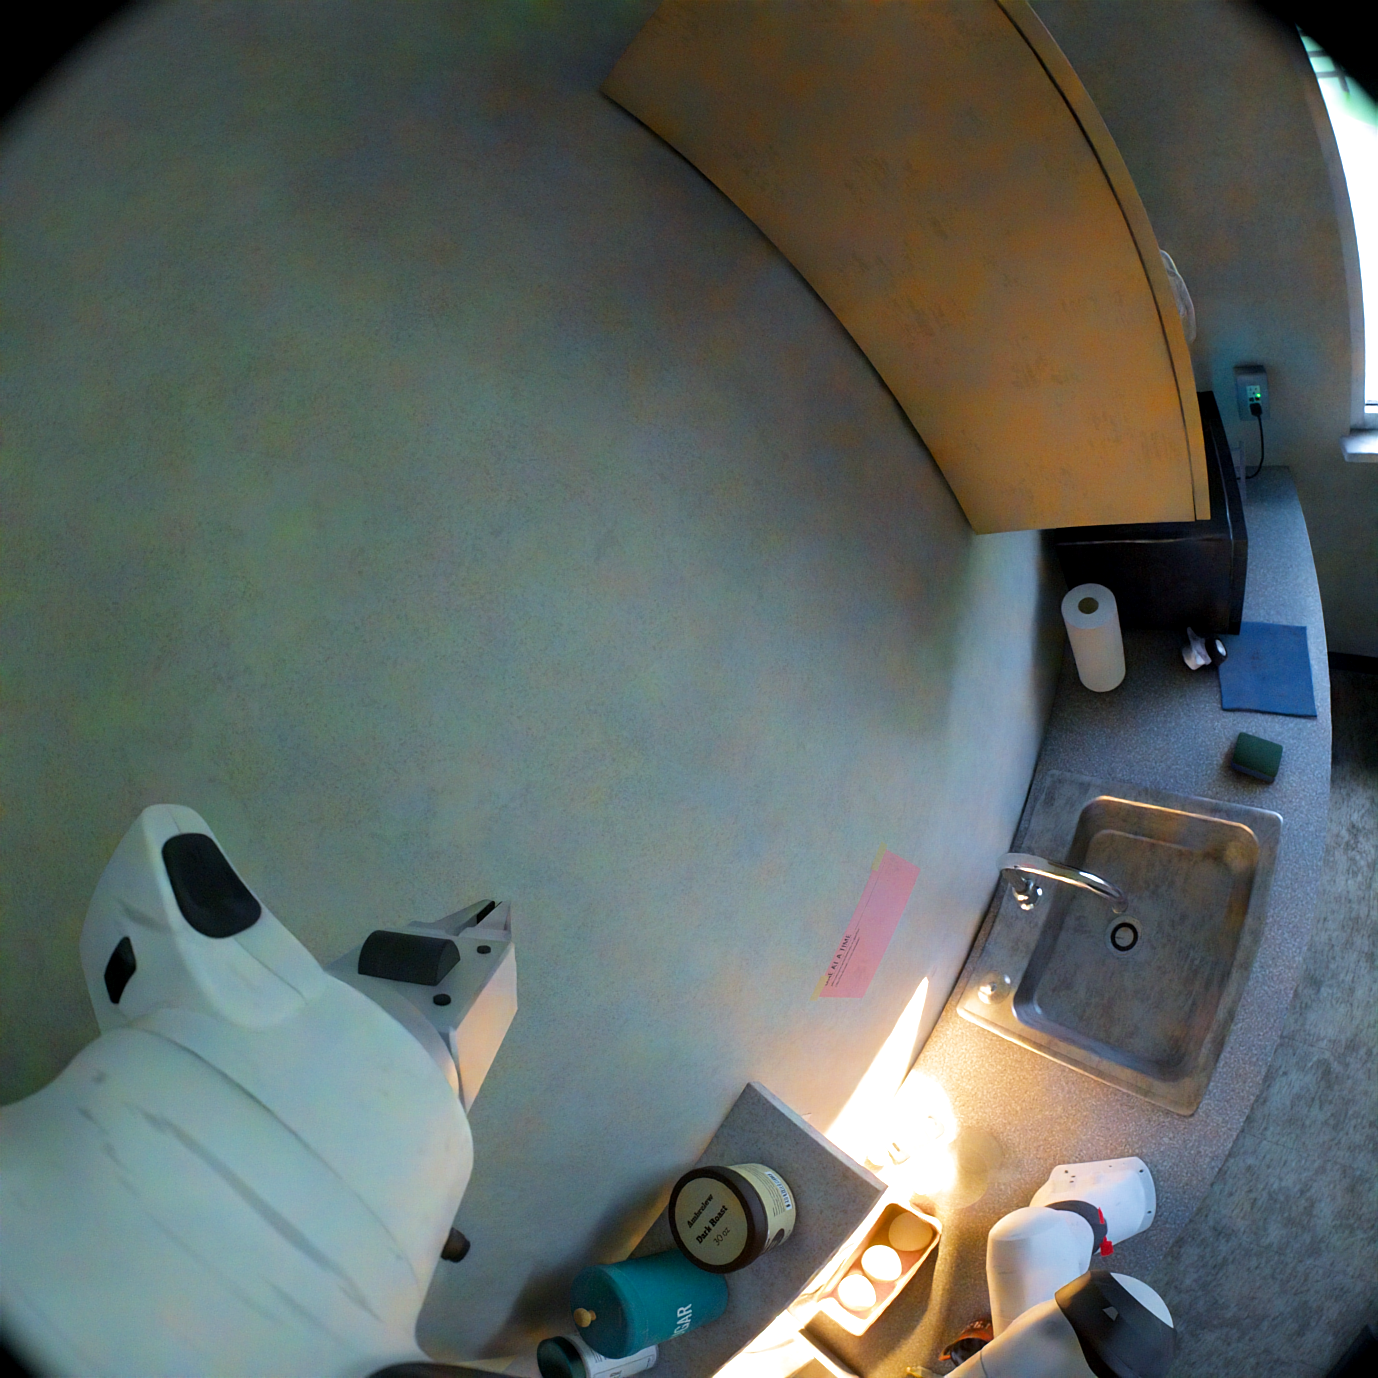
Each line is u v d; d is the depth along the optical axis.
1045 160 0.152
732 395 0.352
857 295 0.366
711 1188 0.346
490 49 0.148
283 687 0.213
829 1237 0.305
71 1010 0.123
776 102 0.196
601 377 0.289
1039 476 0.454
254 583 0.195
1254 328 0.376
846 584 0.455
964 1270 0.458
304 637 0.217
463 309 0.227
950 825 0.663
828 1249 0.297
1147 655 0.770
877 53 0.127
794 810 0.451
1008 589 0.709
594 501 0.303
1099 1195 0.366
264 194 0.123
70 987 0.125
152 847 0.068
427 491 0.243
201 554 0.174
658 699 0.352
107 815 0.152
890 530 0.491
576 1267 0.378
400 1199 0.054
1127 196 0.139
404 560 0.243
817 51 0.140
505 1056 0.312
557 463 0.285
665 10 0.123
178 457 0.153
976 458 0.487
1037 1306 0.186
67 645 0.129
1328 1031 0.470
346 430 0.208
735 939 0.431
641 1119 0.399
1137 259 0.179
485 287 0.230
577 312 0.269
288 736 0.218
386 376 0.213
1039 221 0.204
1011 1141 0.564
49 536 0.111
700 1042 0.427
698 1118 0.446
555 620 0.301
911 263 0.305
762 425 0.374
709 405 0.342
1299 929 0.365
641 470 0.319
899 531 0.501
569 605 0.305
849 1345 0.460
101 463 0.123
